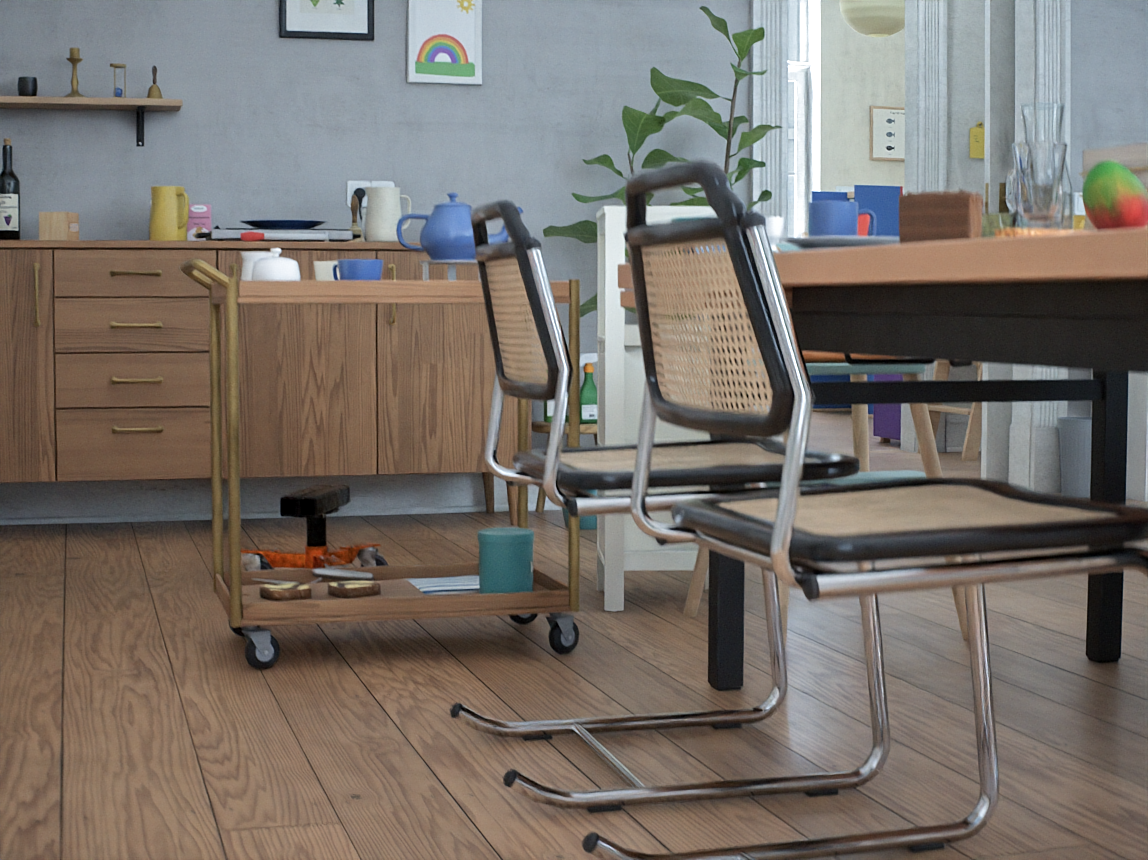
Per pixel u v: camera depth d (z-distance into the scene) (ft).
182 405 16.834
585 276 19.416
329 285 10.651
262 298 10.545
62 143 17.807
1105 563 5.772
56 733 9.106
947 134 26.822
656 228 6.047
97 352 16.647
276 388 17.069
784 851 6.972
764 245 5.452
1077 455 20.426
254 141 18.343
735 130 18.966
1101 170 6.334
